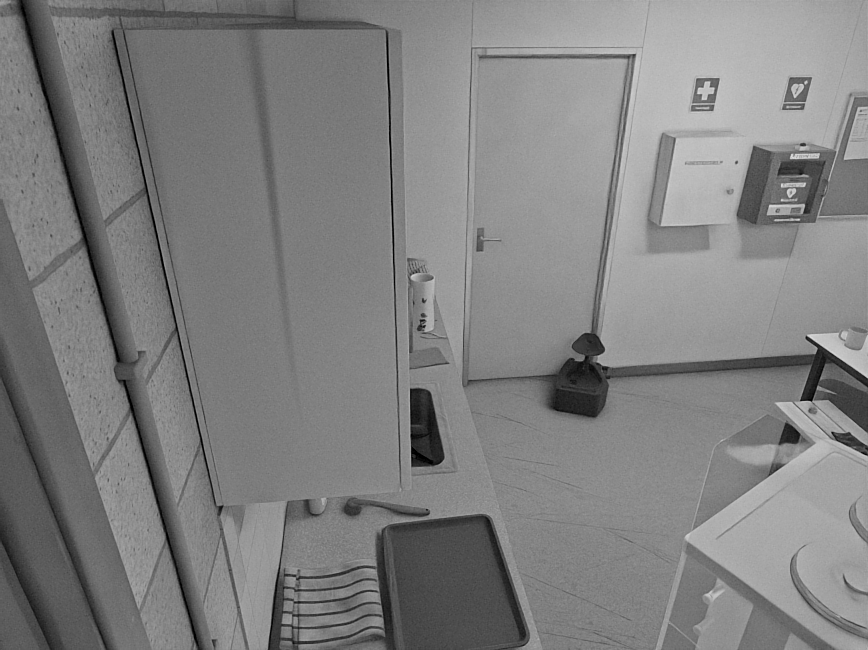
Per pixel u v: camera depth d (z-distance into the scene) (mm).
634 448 3436
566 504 3039
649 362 4107
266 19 1929
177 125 732
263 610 1337
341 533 1675
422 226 3471
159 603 733
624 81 3297
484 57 3155
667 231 3674
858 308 4114
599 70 3255
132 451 677
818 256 3886
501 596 1488
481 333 3913
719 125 3412
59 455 492
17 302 442
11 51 479
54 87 522
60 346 531
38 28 501
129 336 641
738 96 3349
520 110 3300
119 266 669
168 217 780
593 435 3543
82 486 524
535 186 3507
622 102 3347
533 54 3149
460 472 1901
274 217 797
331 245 824
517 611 1439
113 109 675
